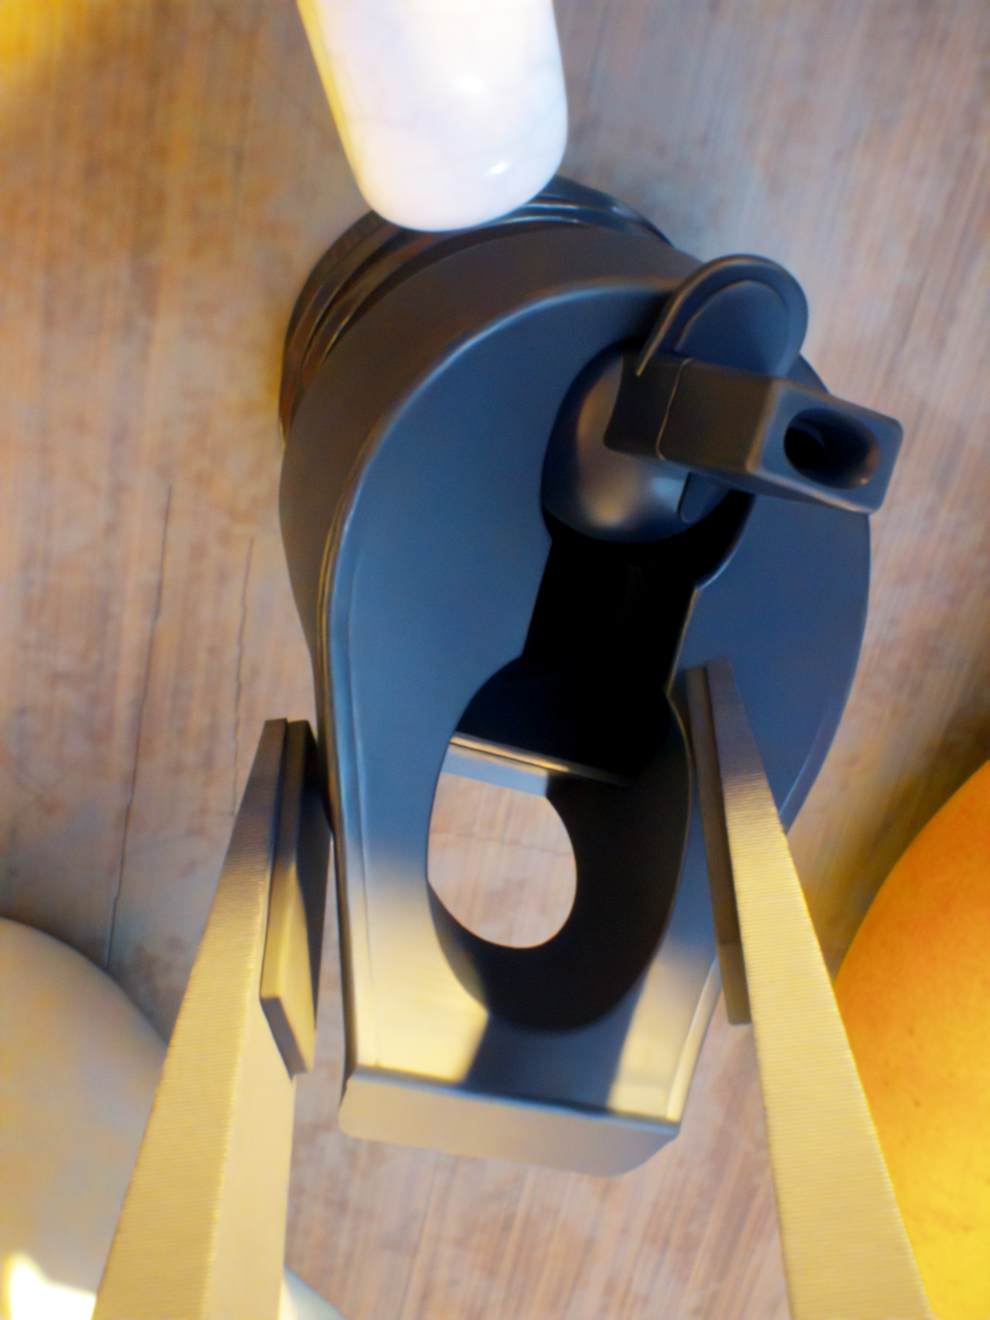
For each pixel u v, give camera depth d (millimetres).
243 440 216
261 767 174
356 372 175
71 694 229
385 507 167
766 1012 143
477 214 133
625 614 199
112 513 218
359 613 166
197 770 239
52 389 208
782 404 148
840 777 264
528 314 168
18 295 202
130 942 252
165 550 222
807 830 268
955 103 214
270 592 228
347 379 176
